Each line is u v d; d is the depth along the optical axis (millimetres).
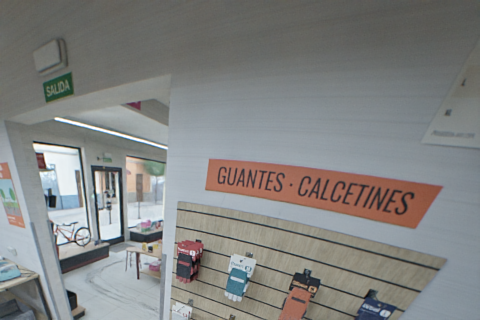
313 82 519
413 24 382
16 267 2033
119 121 3577
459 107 405
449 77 393
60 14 752
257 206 788
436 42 378
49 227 1936
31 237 1883
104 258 5091
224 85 629
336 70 483
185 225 977
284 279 858
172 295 1248
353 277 708
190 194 905
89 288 3770
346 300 758
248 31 527
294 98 560
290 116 588
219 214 866
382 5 389
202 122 725
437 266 558
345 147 559
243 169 740
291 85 547
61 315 2492
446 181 477
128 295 3657
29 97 1071
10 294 3001
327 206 660
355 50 447
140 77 741
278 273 860
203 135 748
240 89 614
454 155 447
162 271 1222
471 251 511
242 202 810
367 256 652
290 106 575
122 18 658
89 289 3738
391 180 537
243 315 1059
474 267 523
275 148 656
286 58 520
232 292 886
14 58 984
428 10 362
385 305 572
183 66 654
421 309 646
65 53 826
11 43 944
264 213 788
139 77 743
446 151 452
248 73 581
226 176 785
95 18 699
